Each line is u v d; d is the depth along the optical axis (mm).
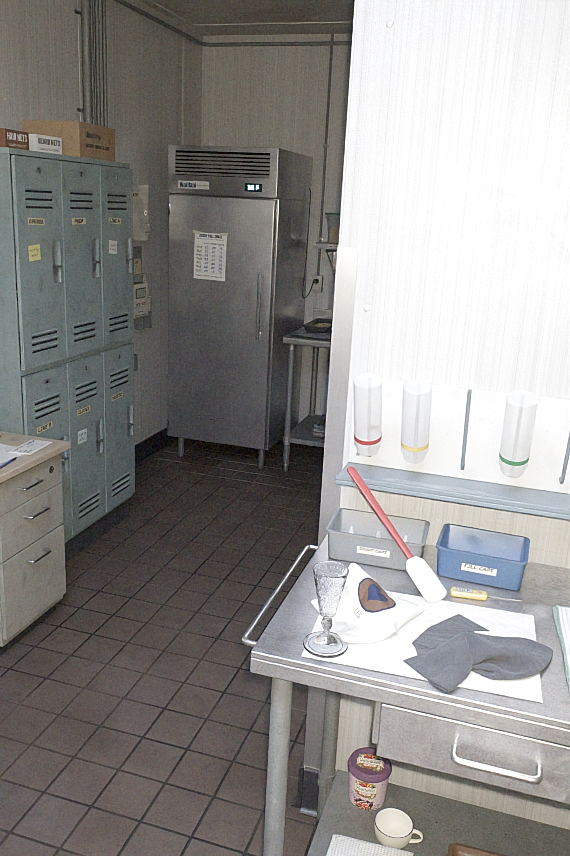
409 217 1706
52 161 3040
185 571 3576
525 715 1252
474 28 1573
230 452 5302
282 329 4868
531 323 1685
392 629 1440
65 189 3149
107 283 3562
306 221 5075
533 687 1316
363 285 1776
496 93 1591
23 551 2825
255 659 1386
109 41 4036
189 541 3899
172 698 2667
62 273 3205
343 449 1891
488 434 1759
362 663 1361
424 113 1642
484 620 1525
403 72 1635
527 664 1350
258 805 2208
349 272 1776
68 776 2281
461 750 1306
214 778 2302
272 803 1495
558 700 1287
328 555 1762
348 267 1773
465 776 1317
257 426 4821
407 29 1611
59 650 2907
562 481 1689
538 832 1905
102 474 3747
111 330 3651
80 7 3754
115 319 3675
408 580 1678
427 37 1603
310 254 5245
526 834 1897
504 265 1671
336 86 4916
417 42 1611
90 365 3511
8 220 2886
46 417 3227
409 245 1722
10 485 2698
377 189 1712
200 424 4940
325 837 1857
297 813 2185
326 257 5216
